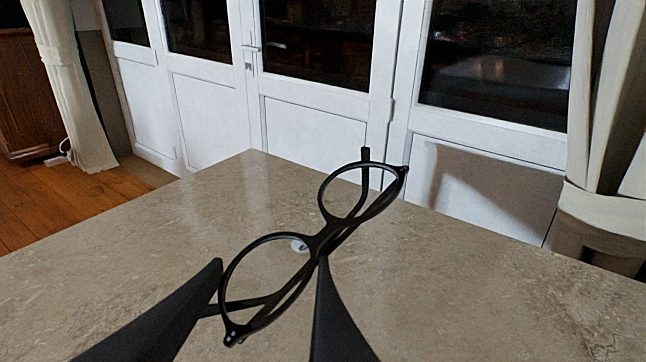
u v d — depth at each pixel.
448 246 0.583
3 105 2.436
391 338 0.427
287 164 0.837
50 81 2.346
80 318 0.440
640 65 0.679
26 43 2.436
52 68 2.255
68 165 2.690
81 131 2.483
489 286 0.506
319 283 0.155
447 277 0.520
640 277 0.836
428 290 0.497
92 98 2.604
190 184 0.742
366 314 0.457
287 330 0.433
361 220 0.188
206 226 0.614
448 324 0.447
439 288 0.500
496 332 0.438
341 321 0.123
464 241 0.596
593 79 0.735
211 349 0.407
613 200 0.674
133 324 0.124
